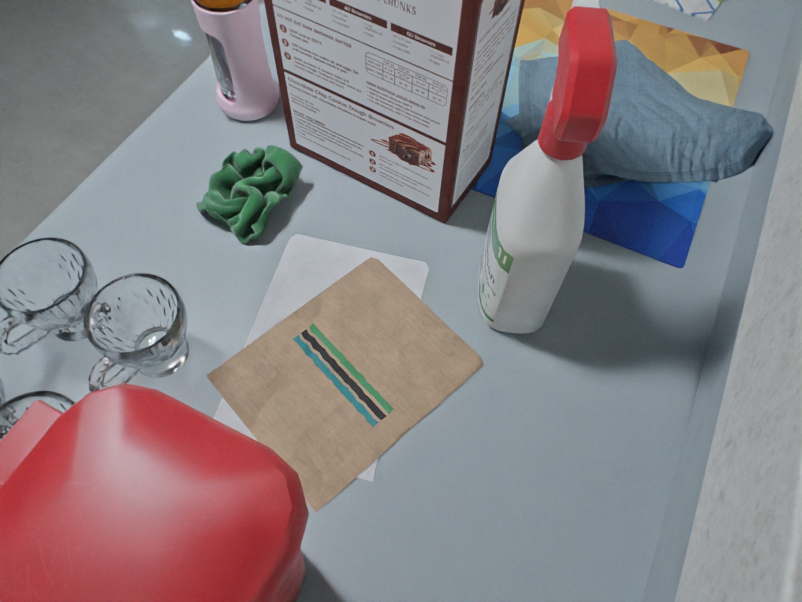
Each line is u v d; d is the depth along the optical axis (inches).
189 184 25.19
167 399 12.61
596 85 13.79
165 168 25.62
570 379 21.04
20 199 69.73
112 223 24.10
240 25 23.23
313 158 26.05
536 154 16.66
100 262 23.16
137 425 12.02
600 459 19.64
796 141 16.67
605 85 13.77
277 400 20.37
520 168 17.46
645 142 26.19
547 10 31.51
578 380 21.03
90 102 77.95
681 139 26.02
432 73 18.82
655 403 20.65
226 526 11.04
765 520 9.68
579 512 18.78
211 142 26.42
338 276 22.97
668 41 30.40
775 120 26.01
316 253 23.48
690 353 21.64
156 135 26.57
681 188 25.50
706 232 24.40
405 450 19.67
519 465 19.49
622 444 19.90
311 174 25.59
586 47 13.79
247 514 11.20
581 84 13.80
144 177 25.34
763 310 13.68
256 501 11.35
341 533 18.35
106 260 23.21
